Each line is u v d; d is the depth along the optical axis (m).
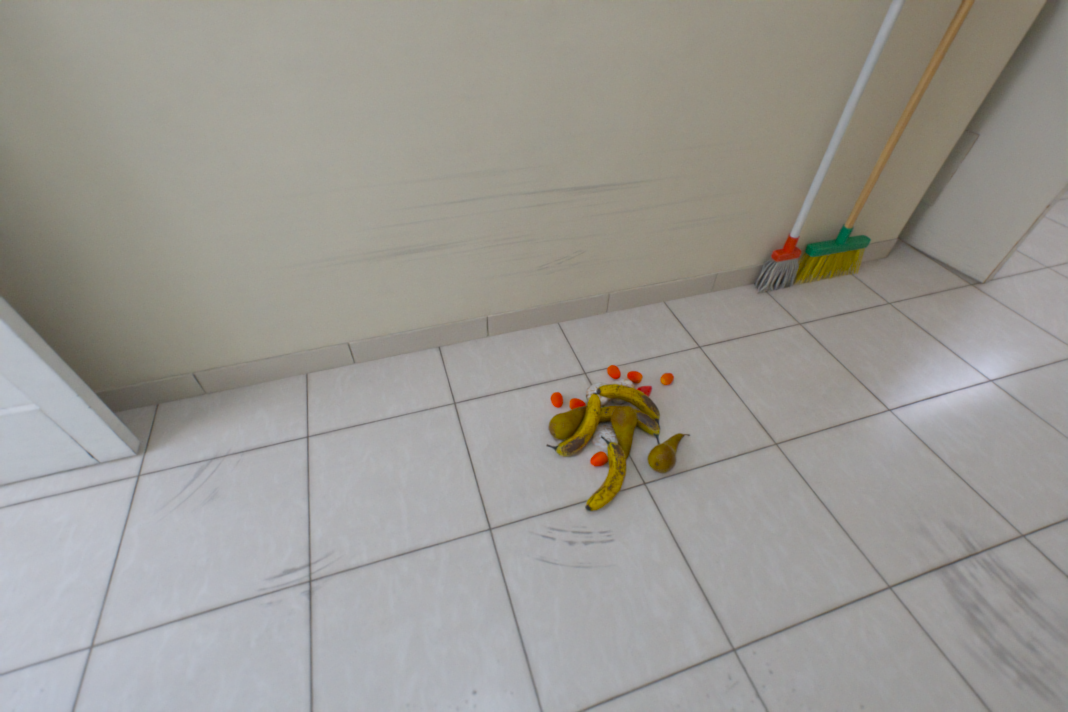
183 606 0.903
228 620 0.888
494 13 0.892
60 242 0.927
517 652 0.864
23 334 0.870
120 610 0.897
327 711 0.798
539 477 1.110
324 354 1.285
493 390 1.286
